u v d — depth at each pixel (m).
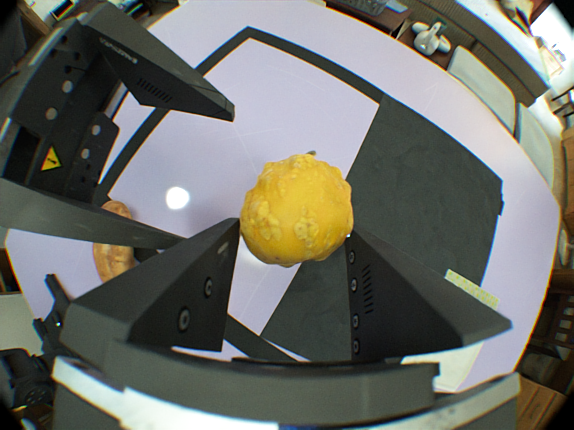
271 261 0.107
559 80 1.171
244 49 0.328
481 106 0.312
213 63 0.322
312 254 0.097
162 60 0.079
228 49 0.328
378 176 0.280
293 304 0.252
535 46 0.938
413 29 0.783
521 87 1.057
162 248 0.092
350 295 0.103
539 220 0.266
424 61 0.329
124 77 0.088
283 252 0.095
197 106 0.112
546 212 0.268
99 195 0.280
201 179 0.282
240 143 0.290
